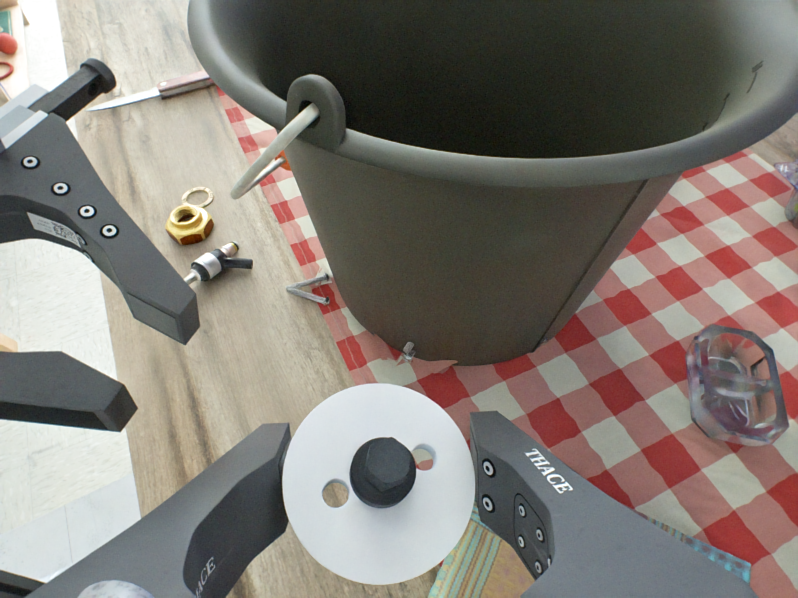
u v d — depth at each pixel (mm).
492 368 406
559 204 233
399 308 342
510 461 139
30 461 1188
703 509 343
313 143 199
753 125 201
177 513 126
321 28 374
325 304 434
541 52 424
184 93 629
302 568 323
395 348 407
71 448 1206
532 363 408
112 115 603
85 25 729
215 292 450
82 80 197
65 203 165
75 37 709
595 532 111
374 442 153
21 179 164
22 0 2536
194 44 242
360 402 166
